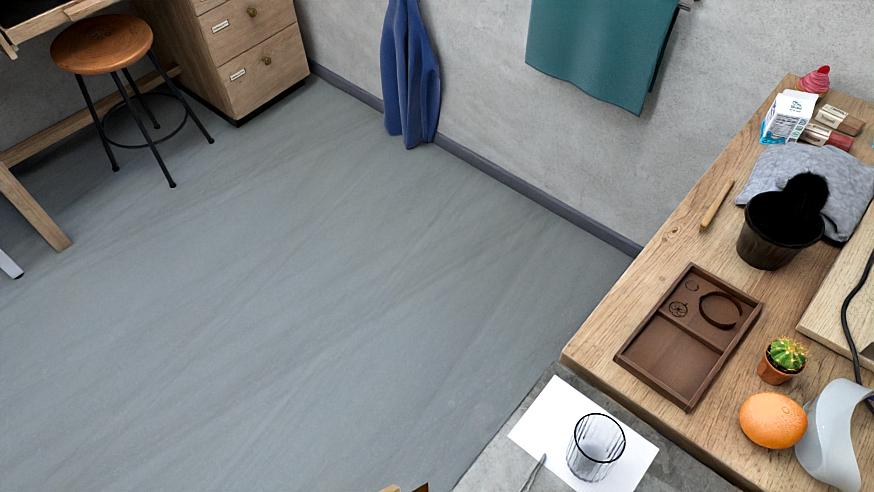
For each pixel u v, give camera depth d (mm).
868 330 950
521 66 1956
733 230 1103
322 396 1875
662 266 1057
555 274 2137
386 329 2014
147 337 2016
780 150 1180
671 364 937
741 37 1435
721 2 1415
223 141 2591
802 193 922
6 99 2382
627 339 947
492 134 2275
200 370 1938
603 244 2214
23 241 2276
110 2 1887
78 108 2610
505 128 2203
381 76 2370
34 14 1865
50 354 1986
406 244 2232
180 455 1775
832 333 948
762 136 1226
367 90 2663
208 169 2490
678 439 895
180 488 1719
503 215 2309
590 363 947
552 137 2068
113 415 1855
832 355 949
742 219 1118
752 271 1048
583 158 2033
